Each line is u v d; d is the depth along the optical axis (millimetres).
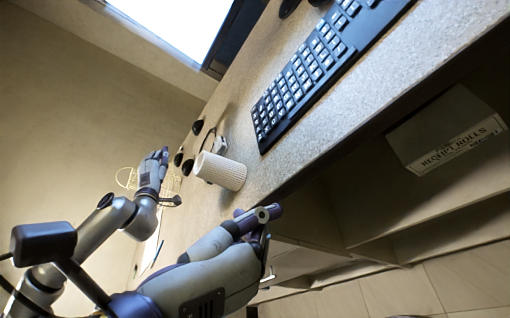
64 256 129
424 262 959
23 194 1286
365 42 315
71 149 1560
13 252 115
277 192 407
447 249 832
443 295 878
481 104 517
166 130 2133
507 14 198
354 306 1140
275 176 411
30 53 1756
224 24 542
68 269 134
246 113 613
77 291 1204
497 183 518
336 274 1165
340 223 824
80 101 1786
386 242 979
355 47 323
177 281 179
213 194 634
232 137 645
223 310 201
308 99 378
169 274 183
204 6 518
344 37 349
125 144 1814
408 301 964
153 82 2373
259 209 246
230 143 644
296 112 397
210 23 542
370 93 292
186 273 185
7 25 1769
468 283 832
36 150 1437
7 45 1685
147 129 2014
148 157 694
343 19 353
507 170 511
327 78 353
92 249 490
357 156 851
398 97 259
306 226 726
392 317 954
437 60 234
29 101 1567
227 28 548
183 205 848
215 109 884
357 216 778
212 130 794
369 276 1124
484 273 806
